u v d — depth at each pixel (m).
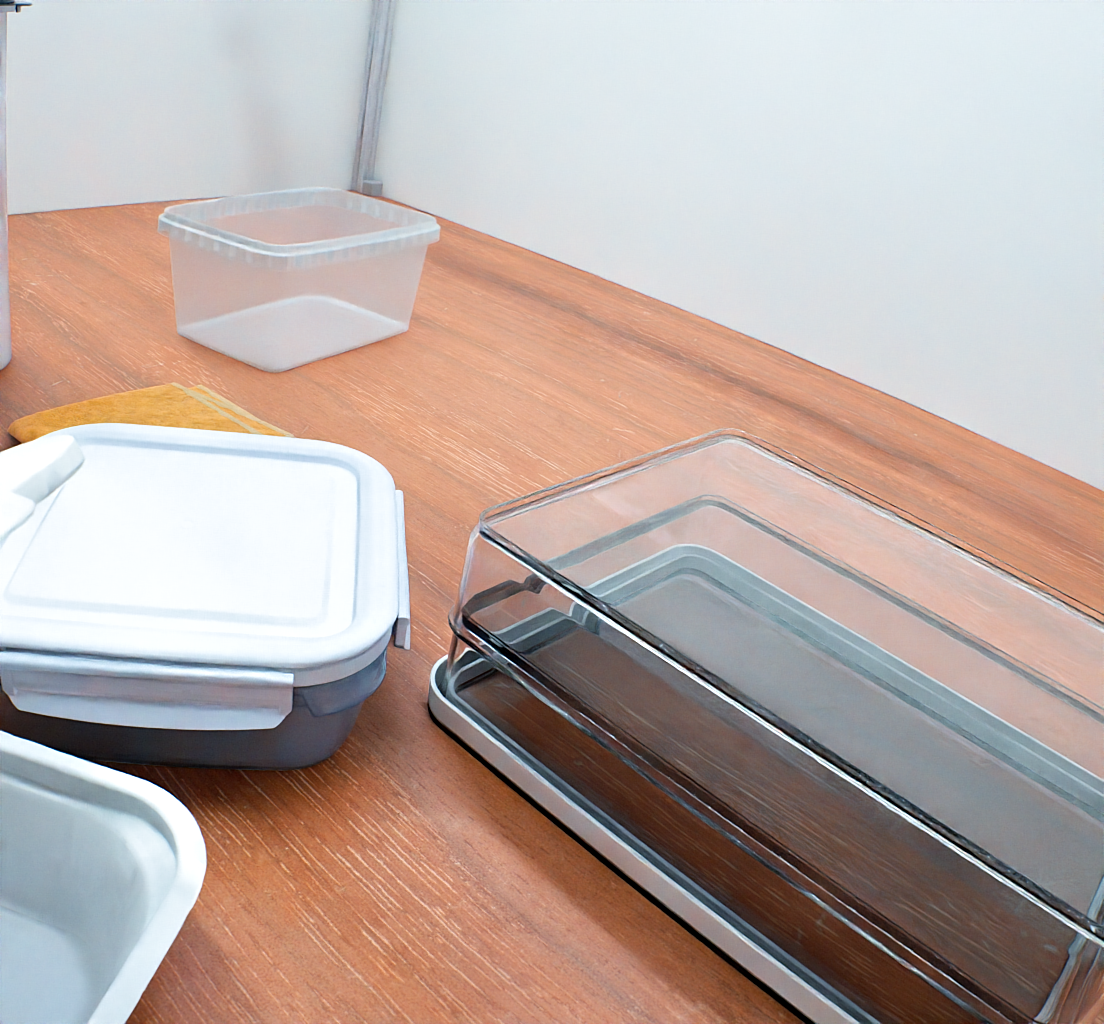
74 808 0.244
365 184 1.145
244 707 0.282
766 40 0.788
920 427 0.753
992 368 0.745
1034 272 0.701
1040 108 0.661
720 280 0.890
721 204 0.866
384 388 0.625
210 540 0.329
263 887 0.277
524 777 0.326
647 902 0.298
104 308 0.673
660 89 0.871
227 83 0.967
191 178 0.991
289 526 0.346
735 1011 0.266
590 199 0.960
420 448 0.557
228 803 0.303
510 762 0.329
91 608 0.287
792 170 0.811
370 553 0.337
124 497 0.343
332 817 0.307
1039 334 0.712
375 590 0.317
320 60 1.040
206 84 0.949
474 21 0.989
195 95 0.946
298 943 0.263
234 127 1.000
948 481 0.662
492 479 0.538
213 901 0.269
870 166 0.764
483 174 1.043
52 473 0.168
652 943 0.284
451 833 0.311
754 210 0.846
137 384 0.568
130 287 0.721
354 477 0.392
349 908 0.277
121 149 0.913
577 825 0.313
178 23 0.892
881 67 0.731
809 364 0.846
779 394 0.756
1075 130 0.650
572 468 0.568
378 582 0.321
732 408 0.707
